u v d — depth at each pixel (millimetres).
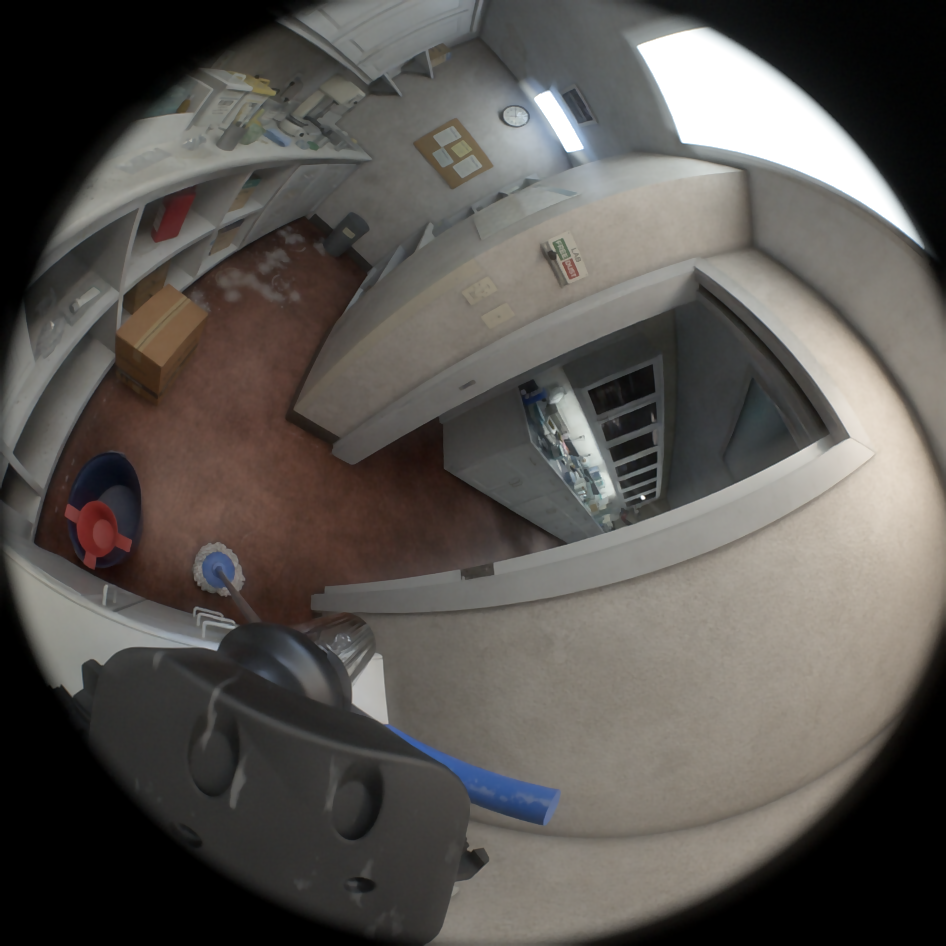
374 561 1495
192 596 574
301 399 1179
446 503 2367
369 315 1125
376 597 837
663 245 671
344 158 934
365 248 2164
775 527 353
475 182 1721
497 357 1061
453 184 1713
